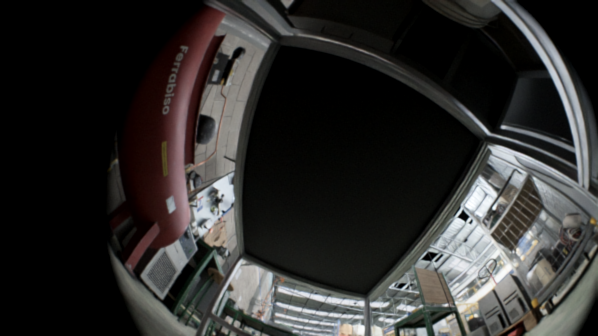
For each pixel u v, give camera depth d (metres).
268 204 0.658
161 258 0.419
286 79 0.410
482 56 0.400
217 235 1.895
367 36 0.346
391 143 0.537
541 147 0.279
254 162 0.560
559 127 0.201
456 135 0.507
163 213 0.359
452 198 0.602
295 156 0.557
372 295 0.962
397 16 0.270
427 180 0.603
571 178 0.116
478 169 0.541
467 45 0.366
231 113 1.299
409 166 0.577
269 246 0.790
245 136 0.477
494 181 1.176
